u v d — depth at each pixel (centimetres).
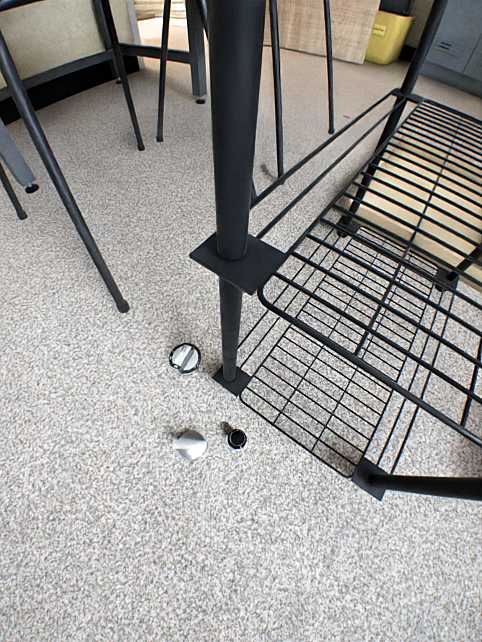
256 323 45.2
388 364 41.8
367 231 62.4
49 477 35.4
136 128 72.5
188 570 30.5
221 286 19.1
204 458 37.6
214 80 8.2
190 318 49.4
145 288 52.7
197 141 83.4
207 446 37.6
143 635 26.5
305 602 28.6
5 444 37.3
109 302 51.0
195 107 98.8
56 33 89.4
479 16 102.3
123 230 61.2
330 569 30.5
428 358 45.8
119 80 116.4
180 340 47.1
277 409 38.1
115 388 42.6
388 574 29.9
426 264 53.2
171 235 60.3
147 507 34.2
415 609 27.4
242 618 27.8
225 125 9.3
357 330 48.6
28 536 31.4
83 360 44.9
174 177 72.3
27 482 34.9
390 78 135.3
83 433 38.9
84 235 37.8
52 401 41.1
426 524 32.7
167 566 30.7
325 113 98.9
